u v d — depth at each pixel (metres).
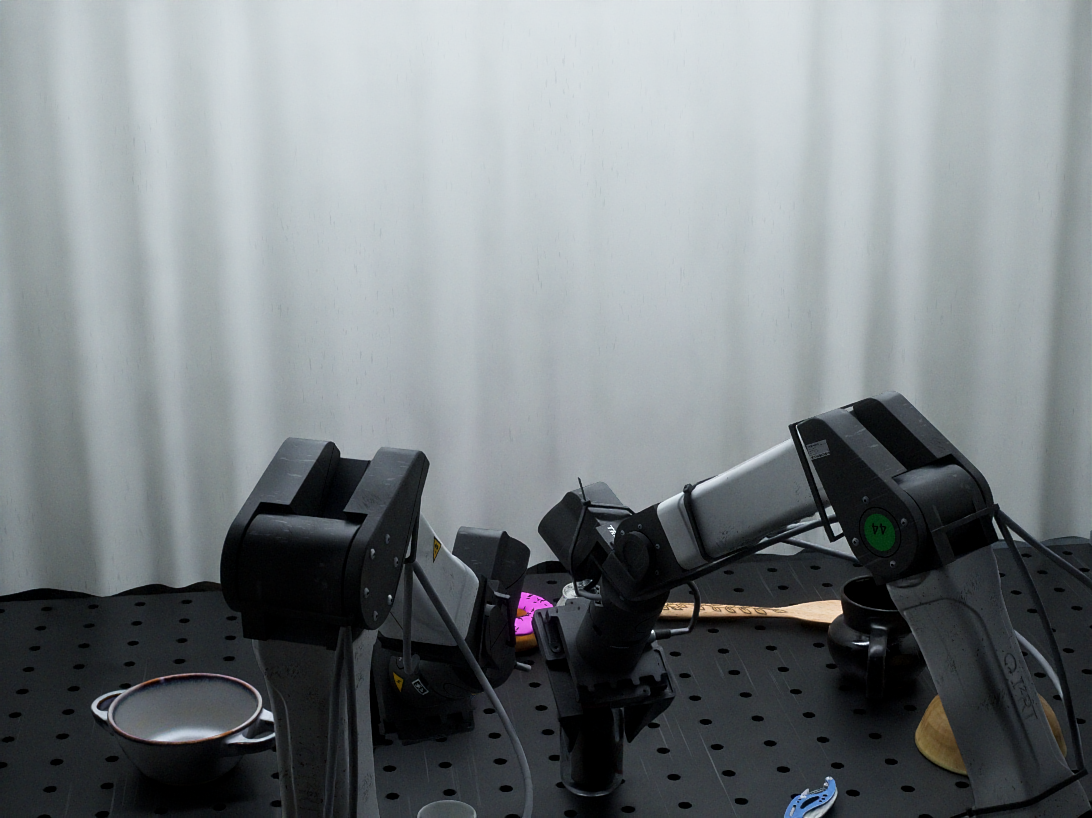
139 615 2.040
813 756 1.737
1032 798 1.250
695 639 1.980
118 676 1.898
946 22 2.025
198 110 1.957
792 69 2.017
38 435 2.054
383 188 2.013
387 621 1.296
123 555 2.092
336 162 1.984
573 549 1.533
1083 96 2.089
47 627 2.010
